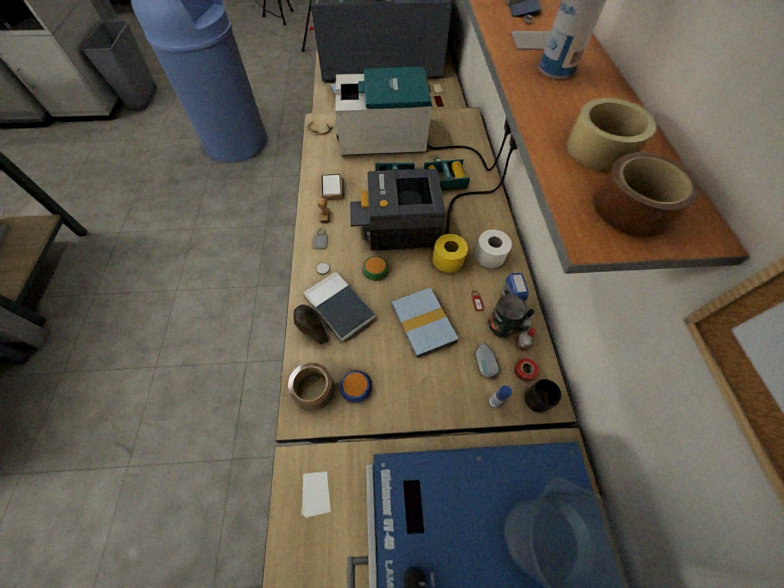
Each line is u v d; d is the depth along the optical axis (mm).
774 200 409
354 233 1098
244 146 2529
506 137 1104
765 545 439
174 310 1979
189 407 1715
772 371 409
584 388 805
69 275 2096
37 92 2597
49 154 2629
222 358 1839
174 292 2038
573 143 520
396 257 1052
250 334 1906
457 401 842
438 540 532
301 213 1140
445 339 904
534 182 513
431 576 511
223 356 1844
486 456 590
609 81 627
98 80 2679
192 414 1699
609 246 445
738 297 439
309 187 1198
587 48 683
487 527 540
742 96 438
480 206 1154
